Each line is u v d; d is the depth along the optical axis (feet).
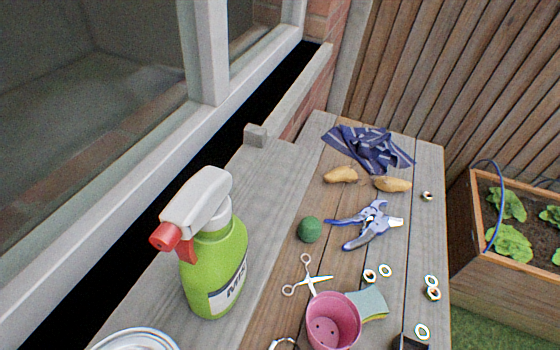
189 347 1.055
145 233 1.560
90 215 1.374
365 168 3.413
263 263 1.311
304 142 3.651
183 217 0.665
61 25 5.406
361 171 3.399
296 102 2.710
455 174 6.149
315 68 3.127
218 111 2.118
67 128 4.452
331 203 3.013
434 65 4.950
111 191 1.482
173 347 0.774
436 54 4.828
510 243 4.564
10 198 3.501
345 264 2.551
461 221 5.164
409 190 3.270
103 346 0.766
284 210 1.529
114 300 1.314
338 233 2.766
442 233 2.904
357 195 3.130
